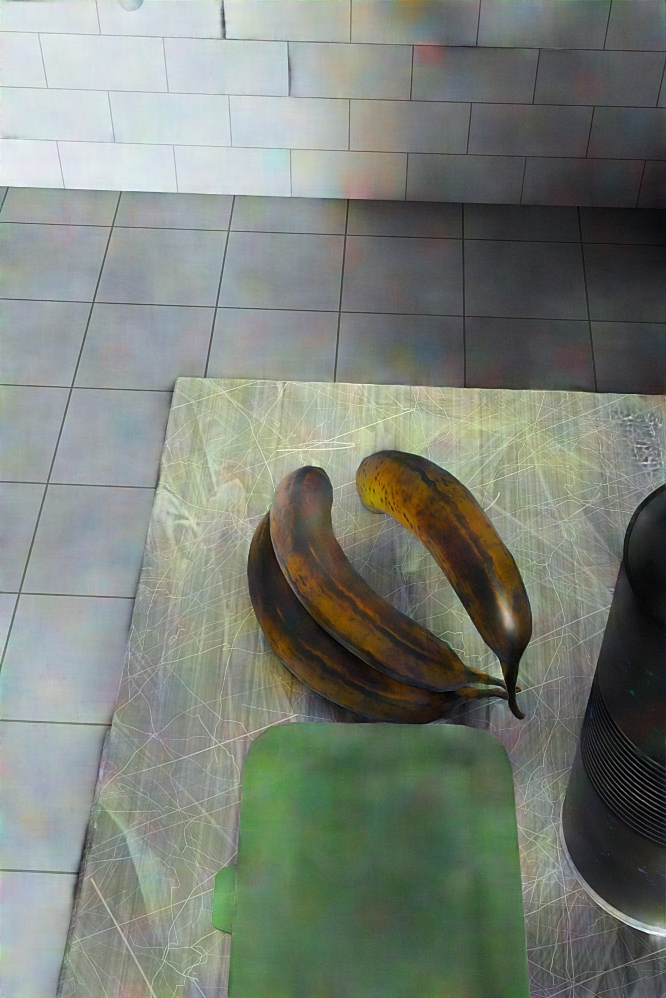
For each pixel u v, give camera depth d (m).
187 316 2.287
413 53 2.280
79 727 1.767
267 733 0.618
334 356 2.224
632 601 0.518
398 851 0.584
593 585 0.769
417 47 2.272
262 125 2.394
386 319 2.283
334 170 2.452
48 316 2.286
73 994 0.618
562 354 2.228
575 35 2.243
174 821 0.673
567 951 0.631
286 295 2.322
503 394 0.869
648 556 0.577
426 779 0.607
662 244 2.413
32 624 1.873
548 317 2.287
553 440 0.842
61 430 2.113
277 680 0.727
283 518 0.722
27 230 2.435
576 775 0.629
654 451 0.837
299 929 0.562
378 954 0.555
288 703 0.718
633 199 2.465
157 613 0.756
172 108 2.379
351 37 2.266
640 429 0.849
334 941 0.558
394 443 0.840
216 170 2.466
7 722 1.771
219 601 0.761
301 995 0.544
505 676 0.703
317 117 2.377
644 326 2.272
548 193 2.464
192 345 2.240
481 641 0.744
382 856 0.583
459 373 2.199
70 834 1.668
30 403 2.152
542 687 0.725
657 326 2.273
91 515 2.001
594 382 2.185
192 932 0.636
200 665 0.733
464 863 0.581
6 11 2.266
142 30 2.277
